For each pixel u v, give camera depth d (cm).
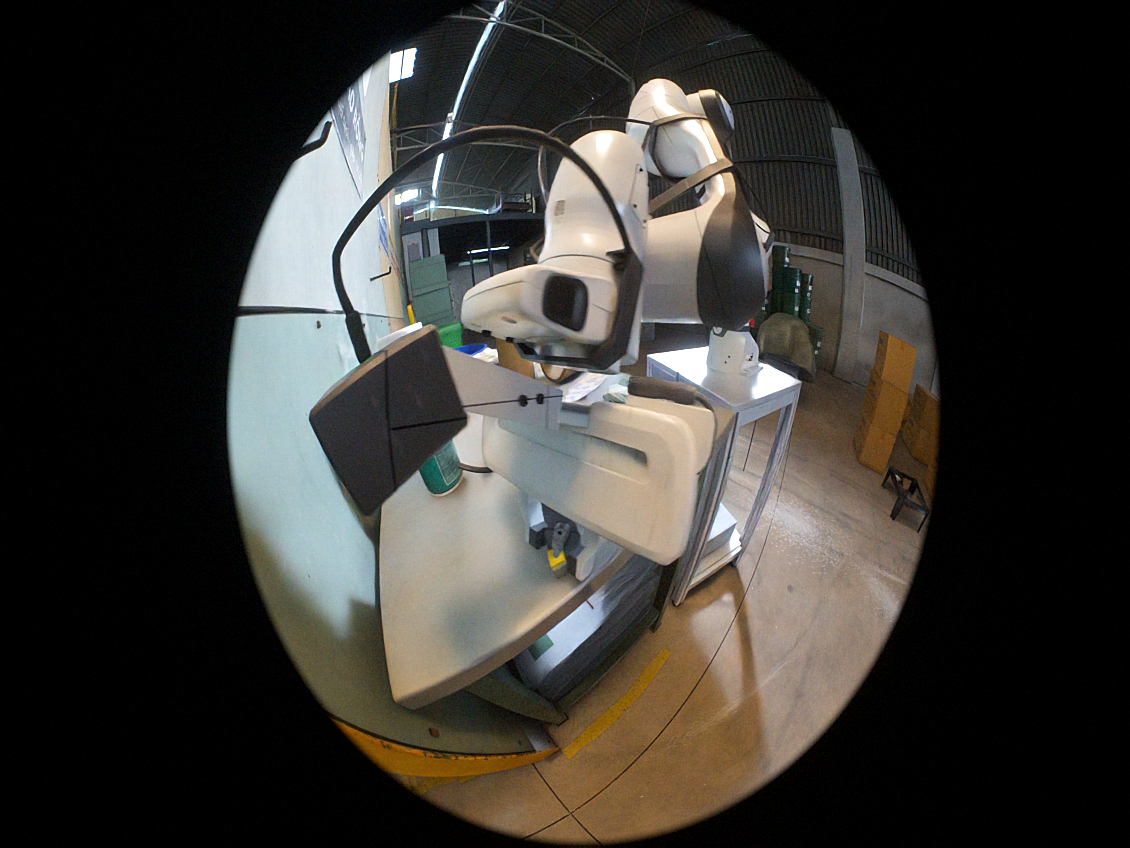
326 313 19.0
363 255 38.4
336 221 18.5
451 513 24.8
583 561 16.0
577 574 16.3
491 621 14.9
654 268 17.9
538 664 36.4
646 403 14.1
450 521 23.7
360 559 15.2
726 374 59.2
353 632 8.6
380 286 62.5
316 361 15.0
